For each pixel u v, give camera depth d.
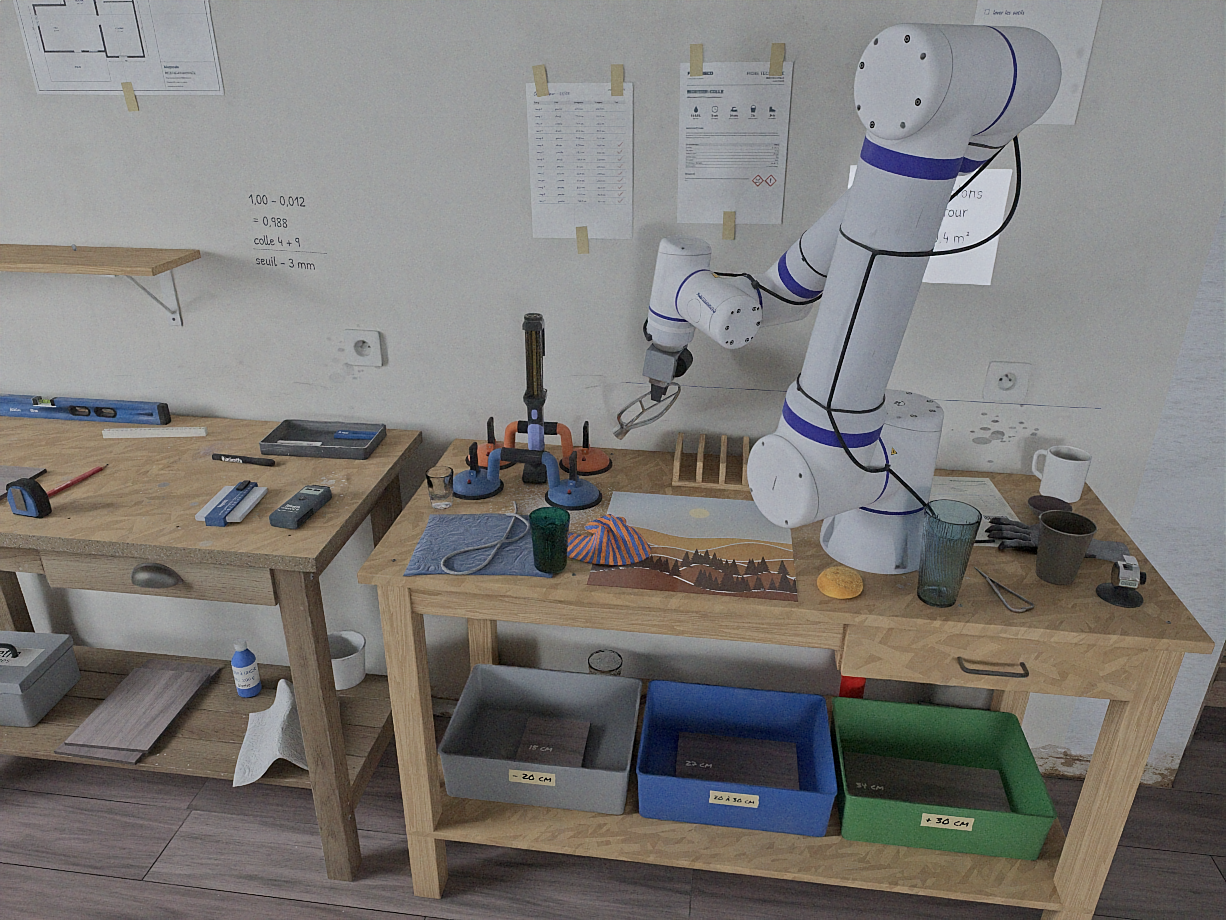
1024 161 1.675
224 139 1.855
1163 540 1.959
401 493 2.164
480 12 1.689
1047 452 1.814
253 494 1.732
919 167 1.127
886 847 1.811
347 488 1.792
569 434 1.921
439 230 1.877
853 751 2.052
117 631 2.476
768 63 1.660
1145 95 1.604
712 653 2.245
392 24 1.718
